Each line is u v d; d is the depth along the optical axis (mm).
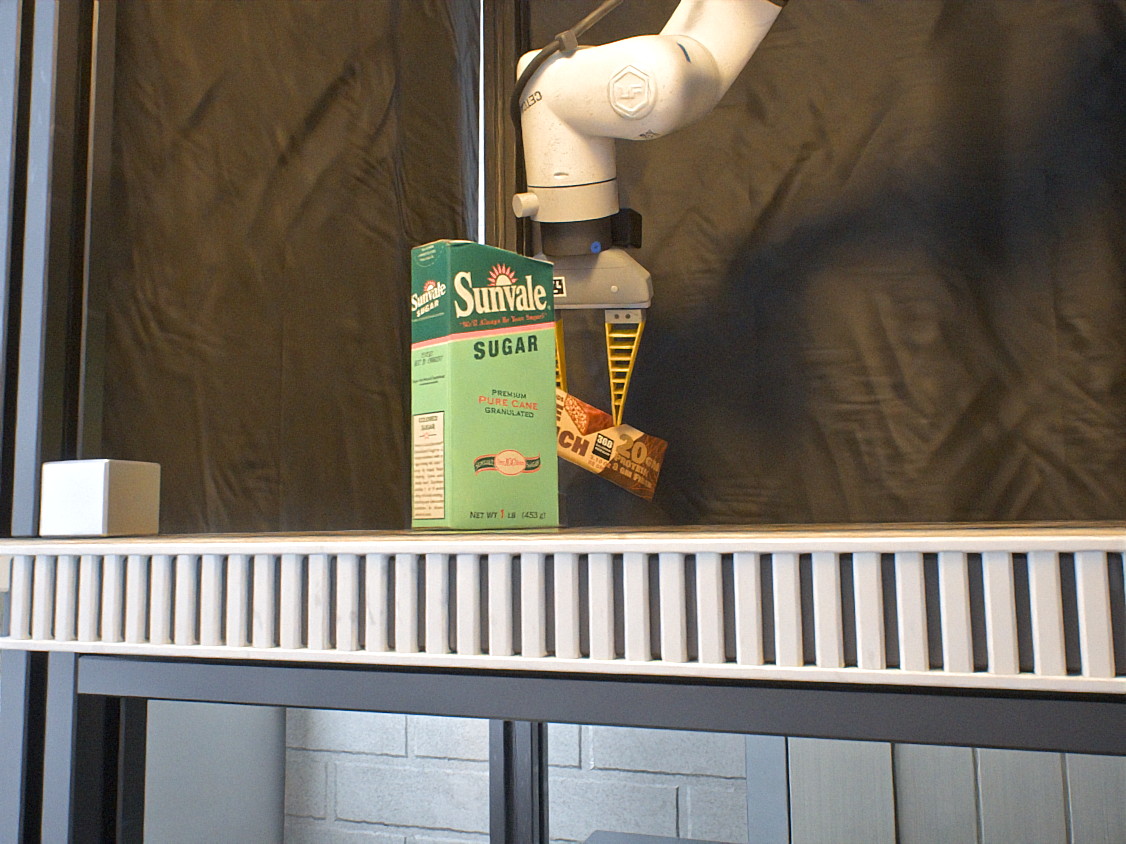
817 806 1076
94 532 450
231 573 384
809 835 1076
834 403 995
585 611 337
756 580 315
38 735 470
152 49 631
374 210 867
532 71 752
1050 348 928
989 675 289
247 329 722
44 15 489
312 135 803
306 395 785
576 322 1098
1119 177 909
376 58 885
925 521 937
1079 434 904
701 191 1055
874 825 1056
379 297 866
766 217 1037
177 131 652
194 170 669
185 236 653
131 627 398
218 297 693
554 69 751
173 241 641
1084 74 929
